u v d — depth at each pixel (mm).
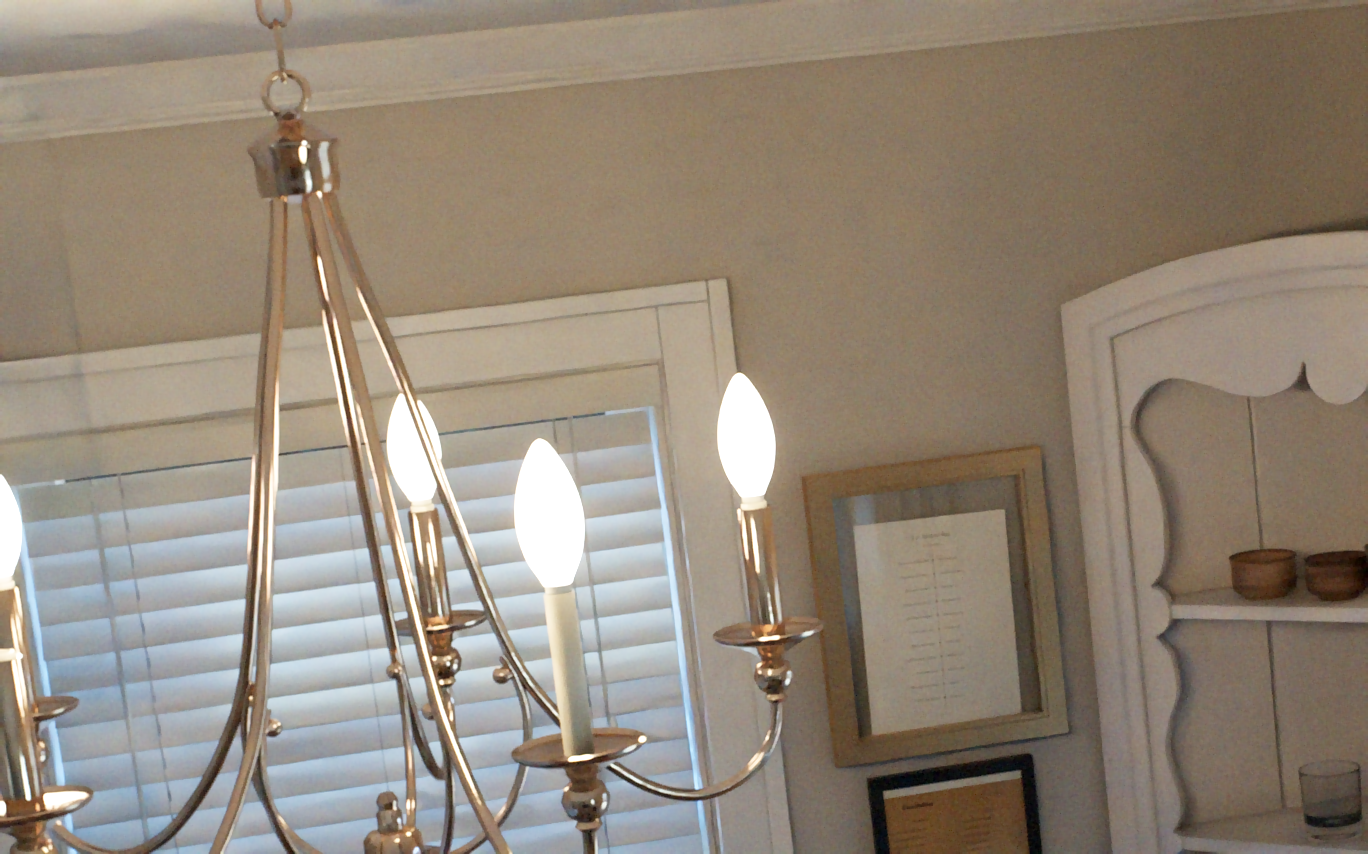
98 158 3233
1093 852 3630
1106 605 3543
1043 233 3490
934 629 3522
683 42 3324
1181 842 3573
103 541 3318
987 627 3536
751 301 3423
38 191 3224
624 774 1694
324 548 3374
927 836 3556
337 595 3402
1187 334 3411
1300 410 3583
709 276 3408
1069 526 3556
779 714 1722
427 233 3327
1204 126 3514
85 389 3252
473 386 3368
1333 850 3440
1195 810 3635
